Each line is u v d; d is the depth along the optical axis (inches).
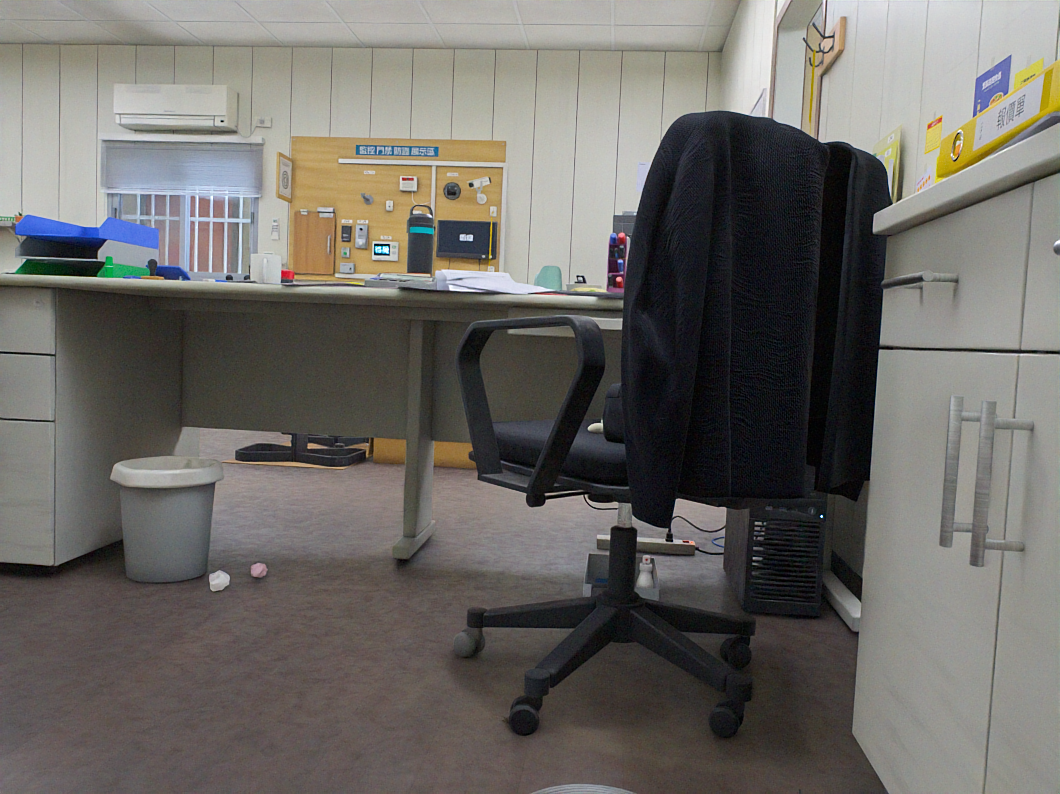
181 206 258.22
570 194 246.24
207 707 57.31
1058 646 27.96
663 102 242.13
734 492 49.60
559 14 217.03
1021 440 31.18
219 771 49.18
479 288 81.78
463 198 248.13
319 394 105.44
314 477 147.24
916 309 42.79
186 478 83.38
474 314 94.99
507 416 103.33
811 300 49.67
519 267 248.95
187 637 69.89
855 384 57.33
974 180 34.55
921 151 74.43
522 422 67.27
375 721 56.33
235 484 137.64
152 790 46.89
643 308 47.08
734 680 55.84
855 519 88.68
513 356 102.81
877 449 47.91
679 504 137.03
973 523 30.81
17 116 261.03
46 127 260.35
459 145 247.30
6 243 263.90
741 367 49.25
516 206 247.96
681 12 212.25
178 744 52.12
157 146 257.32
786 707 61.33
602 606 63.50
